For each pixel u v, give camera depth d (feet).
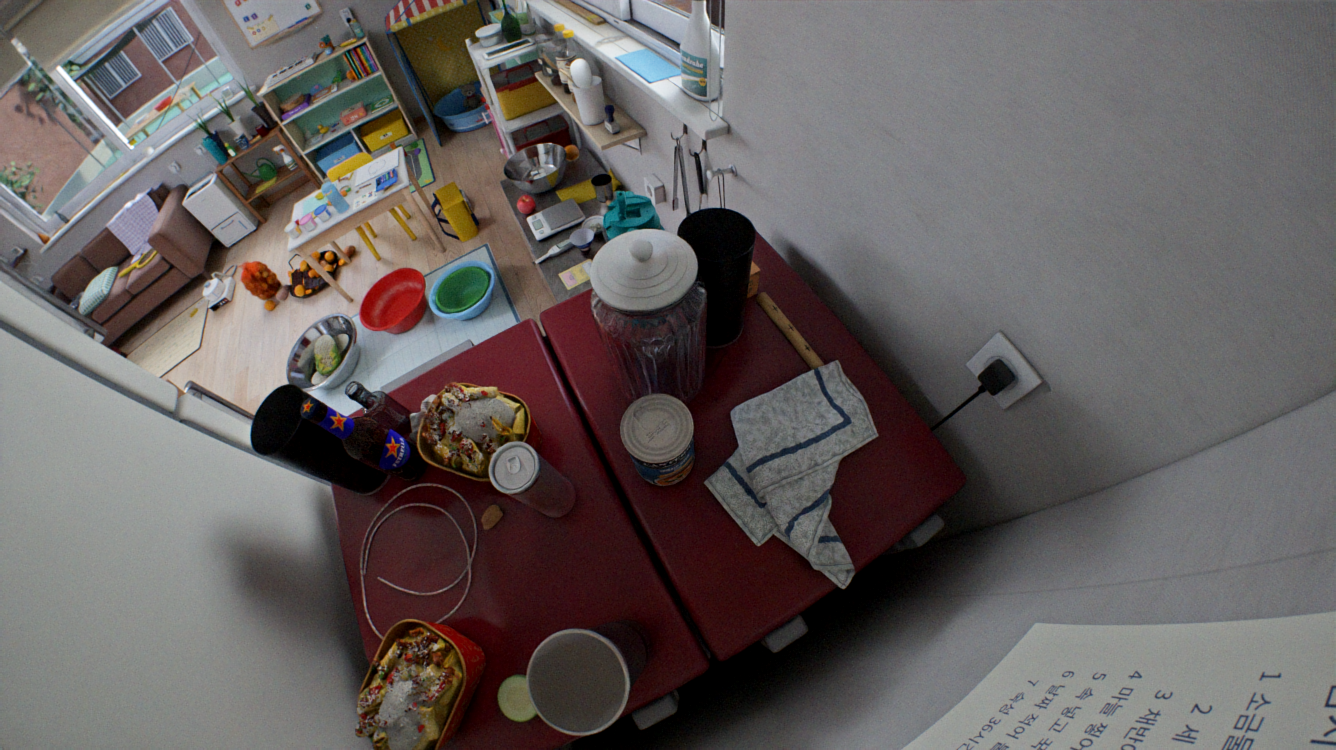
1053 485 1.543
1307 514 0.393
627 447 1.602
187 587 1.047
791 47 1.735
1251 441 0.692
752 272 2.181
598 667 0.899
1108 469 1.254
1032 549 1.369
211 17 4.988
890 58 1.336
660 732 2.093
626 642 1.115
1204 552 0.588
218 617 1.120
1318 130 0.368
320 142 8.006
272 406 1.469
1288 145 0.439
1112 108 0.780
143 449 1.080
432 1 6.393
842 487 1.854
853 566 1.692
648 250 1.358
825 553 1.694
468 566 1.715
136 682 0.687
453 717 1.265
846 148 1.815
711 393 2.097
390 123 9.300
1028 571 1.234
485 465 1.670
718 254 2.034
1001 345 1.522
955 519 2.326
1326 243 0.434
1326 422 0.468
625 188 5.342
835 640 2.040
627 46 3.300
